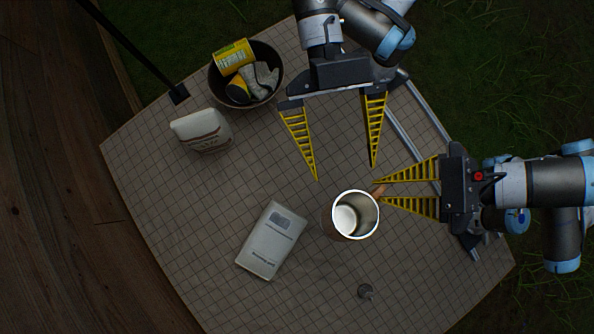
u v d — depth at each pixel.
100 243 0.603
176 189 0.763
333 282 0.733
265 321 0.720
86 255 0.528
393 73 0.721
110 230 0.680
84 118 0.851
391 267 0.736
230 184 0.764
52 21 0.861
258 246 0.663
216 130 0.609
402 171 0.391
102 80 1.184
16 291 0.295
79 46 1.075
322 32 0.318
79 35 1.125
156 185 0.765
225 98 0.711
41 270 0.375
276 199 0.759
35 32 0.694
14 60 0.537
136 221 0.753
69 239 0.502
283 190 0.762
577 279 1.435
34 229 0.409
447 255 0.737
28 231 0.391
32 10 0.707
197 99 0.792
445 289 0.725
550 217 0.269
